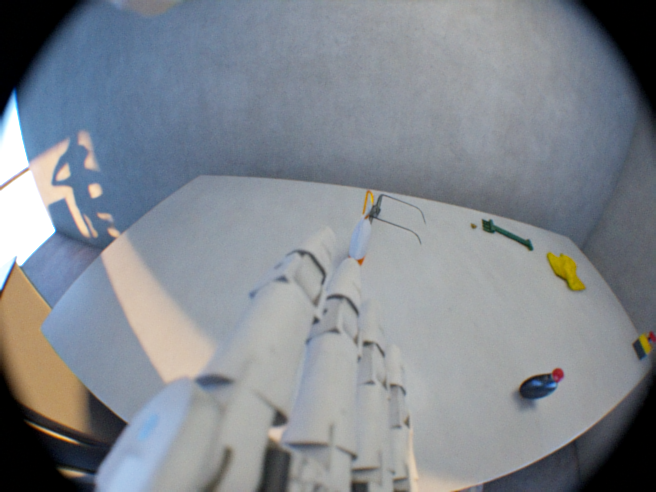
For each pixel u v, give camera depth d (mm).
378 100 640
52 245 1271
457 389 217
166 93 636
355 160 790
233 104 683
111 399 141
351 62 566
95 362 168
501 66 455
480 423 174
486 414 182
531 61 393
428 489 119
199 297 304
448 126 652
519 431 149
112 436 276
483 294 355
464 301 340
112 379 163
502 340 272
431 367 245
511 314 314
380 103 645
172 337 241
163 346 227
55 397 154
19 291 165
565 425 124
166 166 864
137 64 521
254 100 673
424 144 712
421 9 399
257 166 844
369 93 628
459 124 638
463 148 690
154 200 1001
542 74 406
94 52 394
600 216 661
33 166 825
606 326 248
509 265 434
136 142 778
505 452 132
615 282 520
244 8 435
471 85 537
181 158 836
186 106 681
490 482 420
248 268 367
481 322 303
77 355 160
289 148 786
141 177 910
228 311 293
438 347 270
